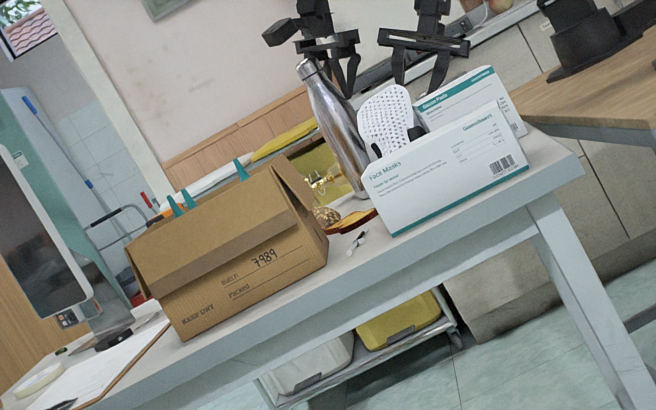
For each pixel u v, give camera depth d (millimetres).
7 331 4056
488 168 1116
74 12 3267
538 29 2699
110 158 6319
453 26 2779
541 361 2575
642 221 2778
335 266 1172
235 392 3964
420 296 2972
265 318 1121
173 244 1196
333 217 1475
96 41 3280
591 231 2793
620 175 2758
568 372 2418
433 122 1348
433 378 2890
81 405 1175
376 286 1152
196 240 1193
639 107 1189
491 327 2936
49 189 5856
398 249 1096
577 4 1844
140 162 3331
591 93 1491
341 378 2990
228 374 1185
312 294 1112
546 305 2912
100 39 3278
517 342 2803
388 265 1100
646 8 1889
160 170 3332
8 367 3923
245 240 1186
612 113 1245
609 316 1135
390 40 1504
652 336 2357
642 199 2767
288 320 1119
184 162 3328
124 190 6353
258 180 1185
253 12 3228
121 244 6358
